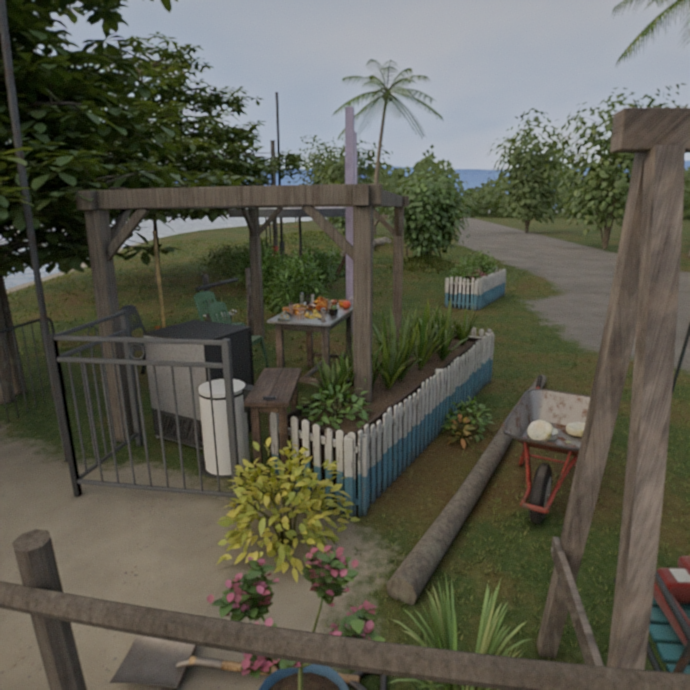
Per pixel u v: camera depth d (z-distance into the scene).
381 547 2.689
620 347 1.382
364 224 3.240
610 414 1.475
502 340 6.818
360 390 3.532
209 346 3.573
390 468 3.261
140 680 1.881
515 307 9.142
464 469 3.490
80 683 1.219
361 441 2.850
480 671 0.899
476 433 4.048
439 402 4.059
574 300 9.807
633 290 1.309
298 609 2.265
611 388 1.439
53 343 2.912
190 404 3.718
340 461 2.913
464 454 3.682
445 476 3.402
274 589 2.389
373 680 1.904
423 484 3.307
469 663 0.908
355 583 2.426
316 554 1.645
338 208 9.383
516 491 3.205
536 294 10.503
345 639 0.962
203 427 3.382
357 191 3.135
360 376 3.506
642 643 1.177
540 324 7.799
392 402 3.573
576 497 1.624
